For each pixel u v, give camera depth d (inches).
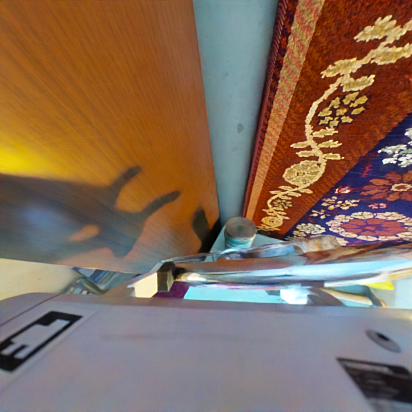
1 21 2.10
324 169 8.49
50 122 2.87
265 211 14.78
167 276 3.43
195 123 7.35
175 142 6.46
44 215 3.27
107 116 3.73
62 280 34.92
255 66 6.04
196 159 8.71
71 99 3.03
